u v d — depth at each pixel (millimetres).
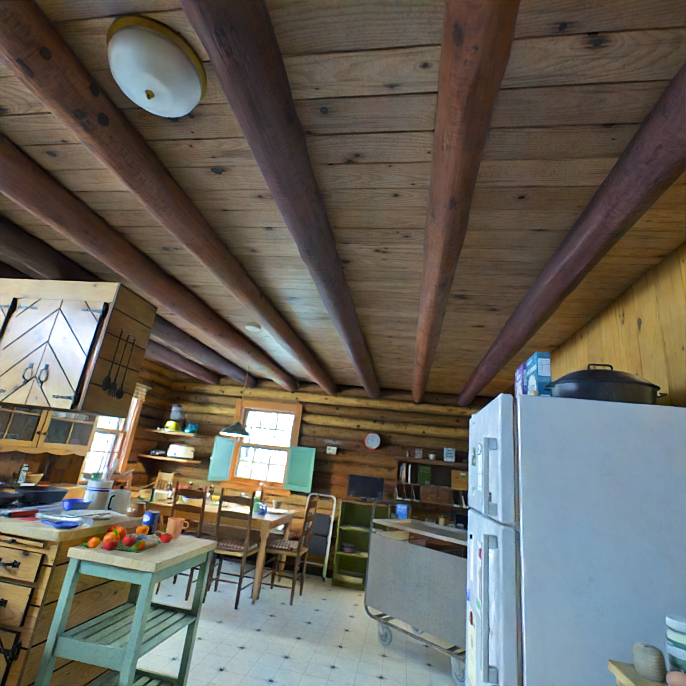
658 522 1330
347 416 5399
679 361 1662
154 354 4364
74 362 2260
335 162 1468
